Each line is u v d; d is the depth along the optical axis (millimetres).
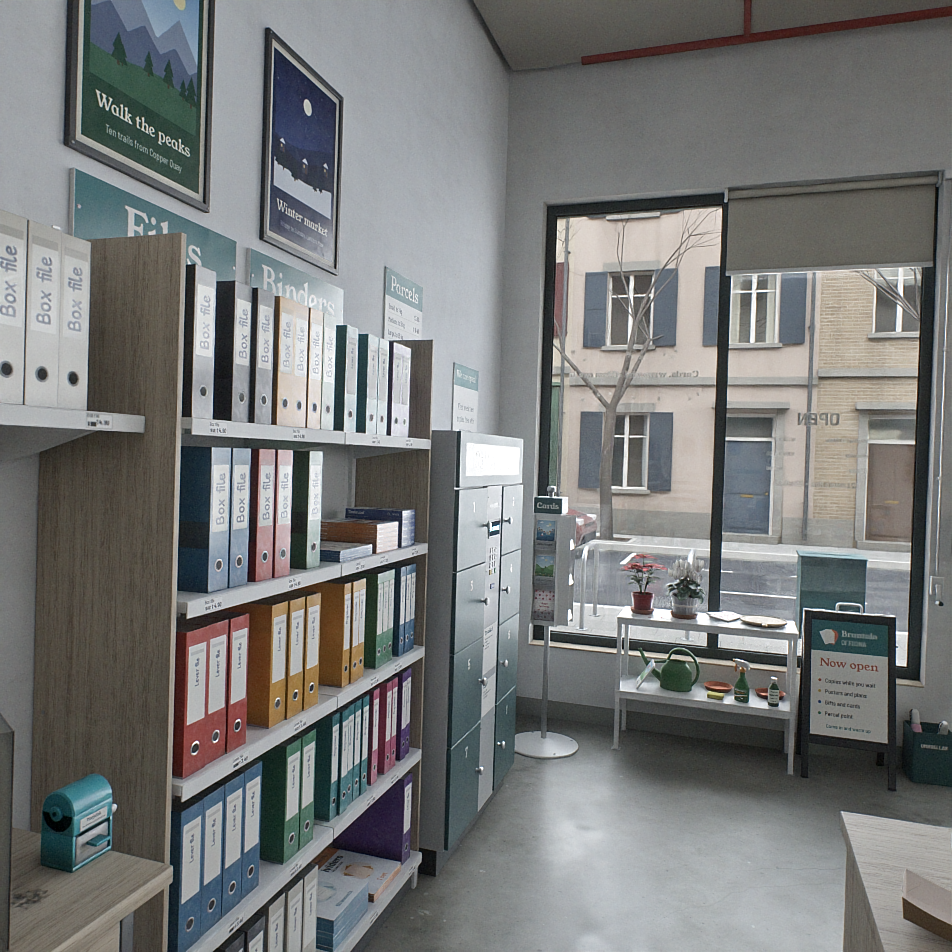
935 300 4370
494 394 4985
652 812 3667
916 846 1424
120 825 1664
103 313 1676
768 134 4560
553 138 4970
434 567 3027
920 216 4368
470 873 3076
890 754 4026
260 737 1948
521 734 4611
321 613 2403
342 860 2816
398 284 3510
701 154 4681
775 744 4551
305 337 2106
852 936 1443
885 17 4221
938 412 4283
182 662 1683
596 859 3215
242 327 1849
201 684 1732
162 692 1628
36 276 1398
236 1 2349
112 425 1550
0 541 1653
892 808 3793
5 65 1626
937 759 4087
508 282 5068
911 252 4383
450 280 4160
